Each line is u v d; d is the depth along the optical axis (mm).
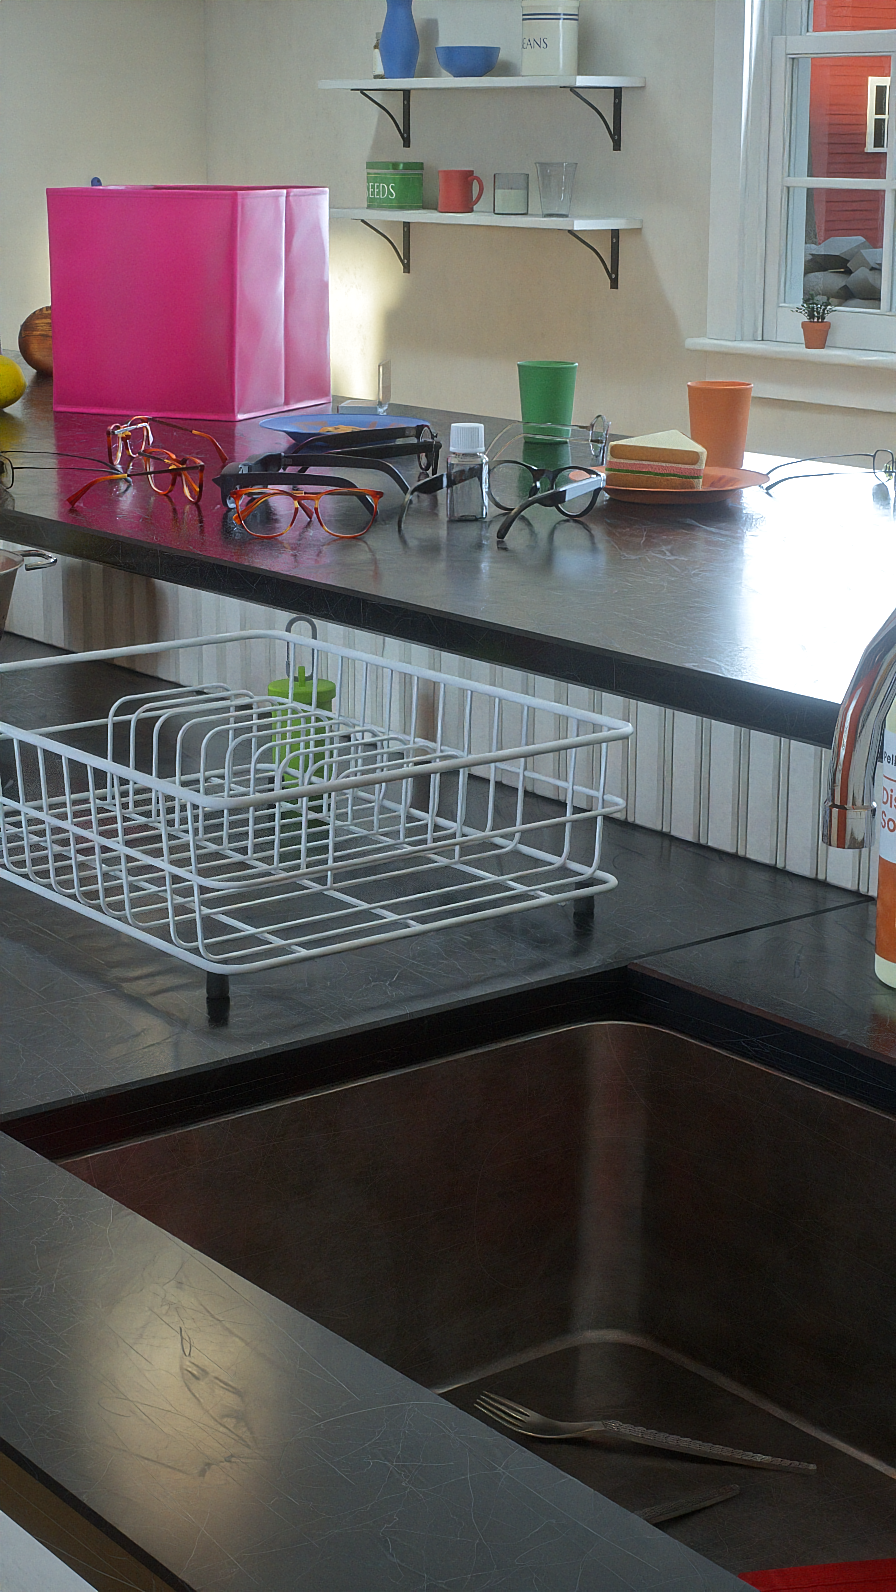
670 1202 1587
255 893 1733
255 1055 1437
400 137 6422
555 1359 1592
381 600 2072
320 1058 1465
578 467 2476
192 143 7064
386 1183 1509
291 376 3408
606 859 1816
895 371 5254
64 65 6786
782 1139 1505
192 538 2359
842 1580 1342
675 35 5625
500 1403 1537
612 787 1913
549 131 5989
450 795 1987
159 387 3314
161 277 3278
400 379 6567
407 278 6483
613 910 1698
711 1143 1553
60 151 6827
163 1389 1054
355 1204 1497
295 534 2385
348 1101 1483
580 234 5958
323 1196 1482
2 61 6678
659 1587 913
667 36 5644
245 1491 976
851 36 5296
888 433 5315
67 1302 1132
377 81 6136
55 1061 1422
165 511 2522
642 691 1841
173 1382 1060
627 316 5875
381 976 1565
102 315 3321
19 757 1646
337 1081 1475
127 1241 1193
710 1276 1565
